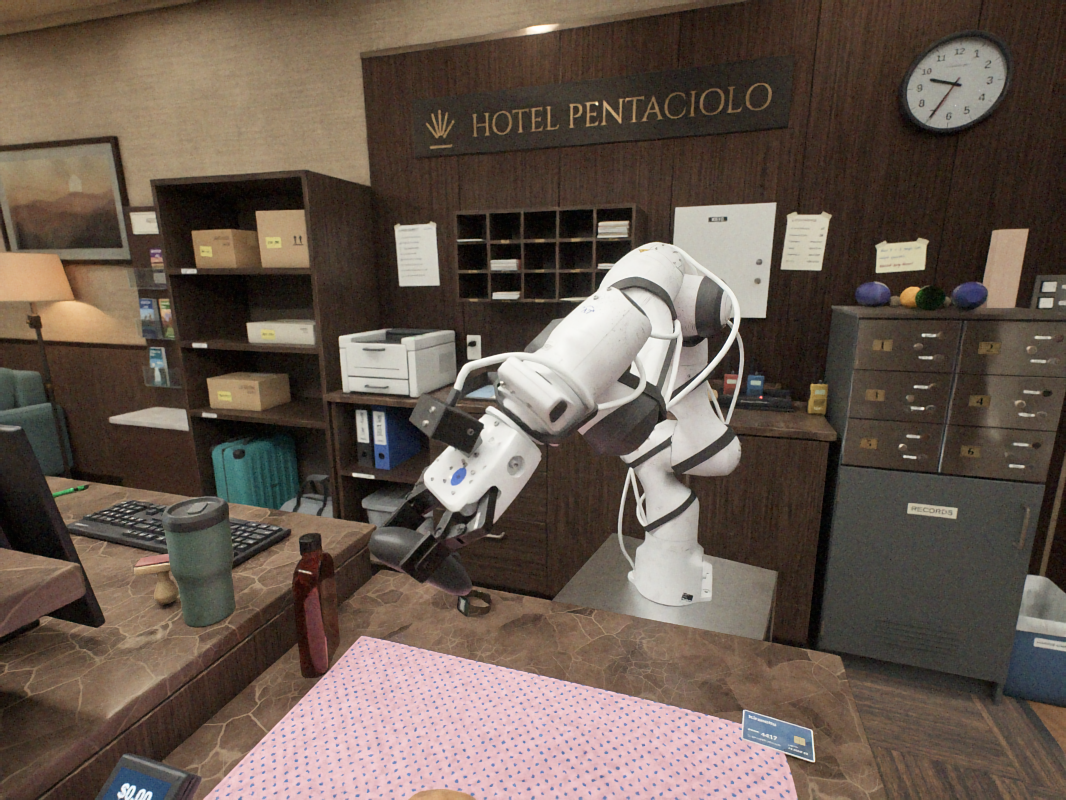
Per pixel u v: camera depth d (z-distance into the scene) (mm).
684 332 960
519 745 717
